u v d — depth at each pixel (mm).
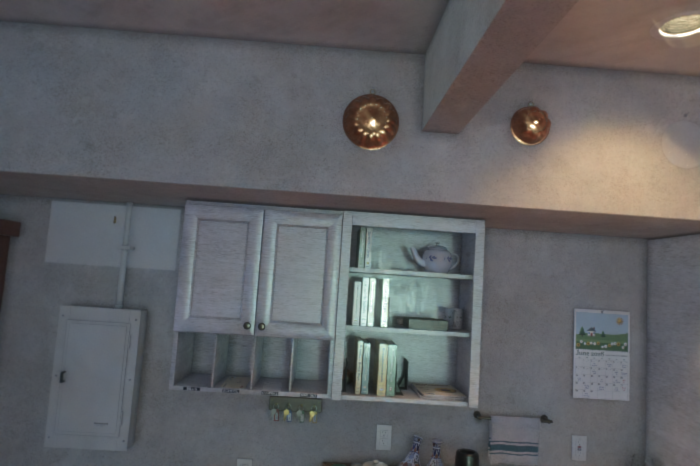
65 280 2430
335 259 2168
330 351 2152
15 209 2453
